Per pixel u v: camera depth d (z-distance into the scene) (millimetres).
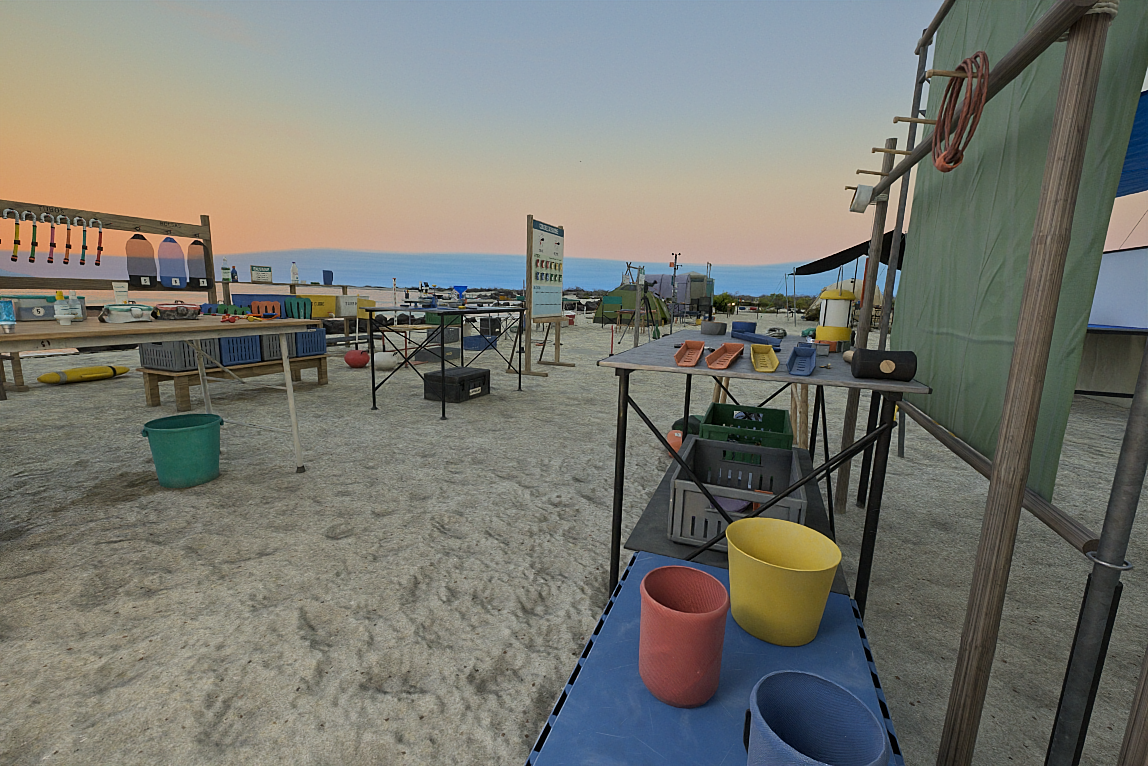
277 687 1126
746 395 4696
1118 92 763
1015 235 1040
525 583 1557
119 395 3913
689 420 3249
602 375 5597
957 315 1309
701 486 1107
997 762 996
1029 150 1017
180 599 1427
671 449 1120
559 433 3232
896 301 1892
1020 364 758
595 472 2546
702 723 593
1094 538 719
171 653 1219
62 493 2104
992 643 825
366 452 2745
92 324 1787
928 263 1589
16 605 1379
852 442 2084
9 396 3770
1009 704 1142
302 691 1117
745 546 839
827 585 712
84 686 1112
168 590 1467
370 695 1112
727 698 632
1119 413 4401
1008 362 1017
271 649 1242
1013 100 1109
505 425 3385
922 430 3596
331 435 3037
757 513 1045
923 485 2505
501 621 1375
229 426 3161
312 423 3288
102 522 1864
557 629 1349
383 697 1107
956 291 1332
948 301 1382
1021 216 1023
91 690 1102
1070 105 692
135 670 1162
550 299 5773
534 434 3192
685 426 2222
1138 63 730
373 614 1387
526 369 5444
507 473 2494
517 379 5175
